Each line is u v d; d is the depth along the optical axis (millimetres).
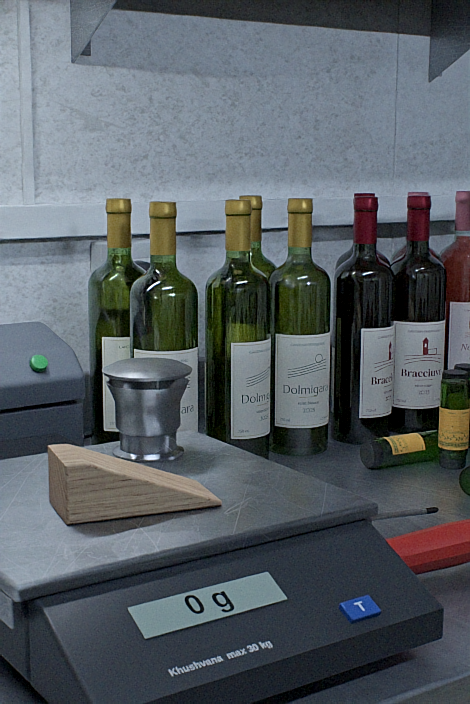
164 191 1422
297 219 1247
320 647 702
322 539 791
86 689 628
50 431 1109
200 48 1420
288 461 1254
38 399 1094
